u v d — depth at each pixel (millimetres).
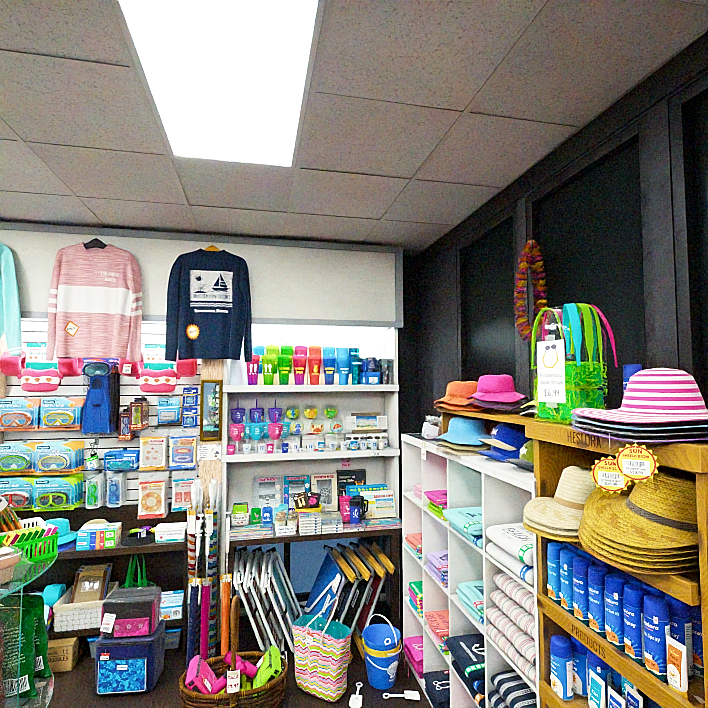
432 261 3532
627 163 1742
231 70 1541
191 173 2327
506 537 1718
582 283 1976
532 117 1839
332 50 1458
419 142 2030
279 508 3298
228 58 1484
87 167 2250
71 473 3069
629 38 1416
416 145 2055
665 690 1033
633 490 1193
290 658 2900
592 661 1397
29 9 1299
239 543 2896
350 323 3388
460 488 2263
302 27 1354
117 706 2474
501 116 1823
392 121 1865
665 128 1524
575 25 1364
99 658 2560
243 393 3496
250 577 2844
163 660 2775
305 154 2135
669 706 1021
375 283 3452
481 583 2170
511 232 2531
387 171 2309
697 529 1075
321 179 2396
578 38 1415
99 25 1358
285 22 1335
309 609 3245
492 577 1892
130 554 3256
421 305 3757
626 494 1301
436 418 2819
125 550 2935
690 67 1425
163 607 2983
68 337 2913
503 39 1413
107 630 2576
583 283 1970
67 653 2782
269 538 2937
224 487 3171
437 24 1353
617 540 1079
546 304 2220
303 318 3321
